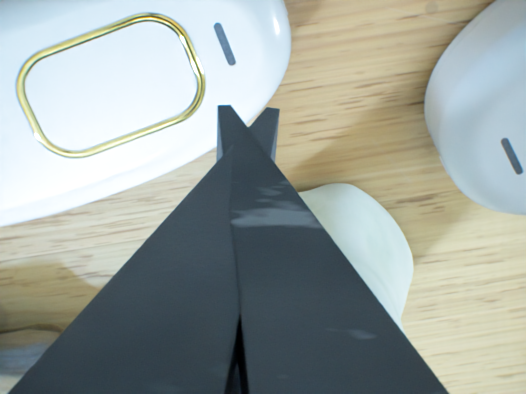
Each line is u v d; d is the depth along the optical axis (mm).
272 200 136
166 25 360
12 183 375
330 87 412
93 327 118
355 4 401
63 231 426
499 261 443
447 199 432
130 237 429
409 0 401
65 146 371
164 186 422
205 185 137
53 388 111
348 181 426
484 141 381
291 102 413
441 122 387
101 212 424
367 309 121
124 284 123
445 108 386
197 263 127
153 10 357
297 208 135
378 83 412
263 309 121
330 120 416
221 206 135
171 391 112
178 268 126
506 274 445
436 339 454
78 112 367
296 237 130
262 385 113
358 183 427
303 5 400
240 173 140
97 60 361
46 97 365
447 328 453
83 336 117
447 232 437
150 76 365
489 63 376
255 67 366
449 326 453
